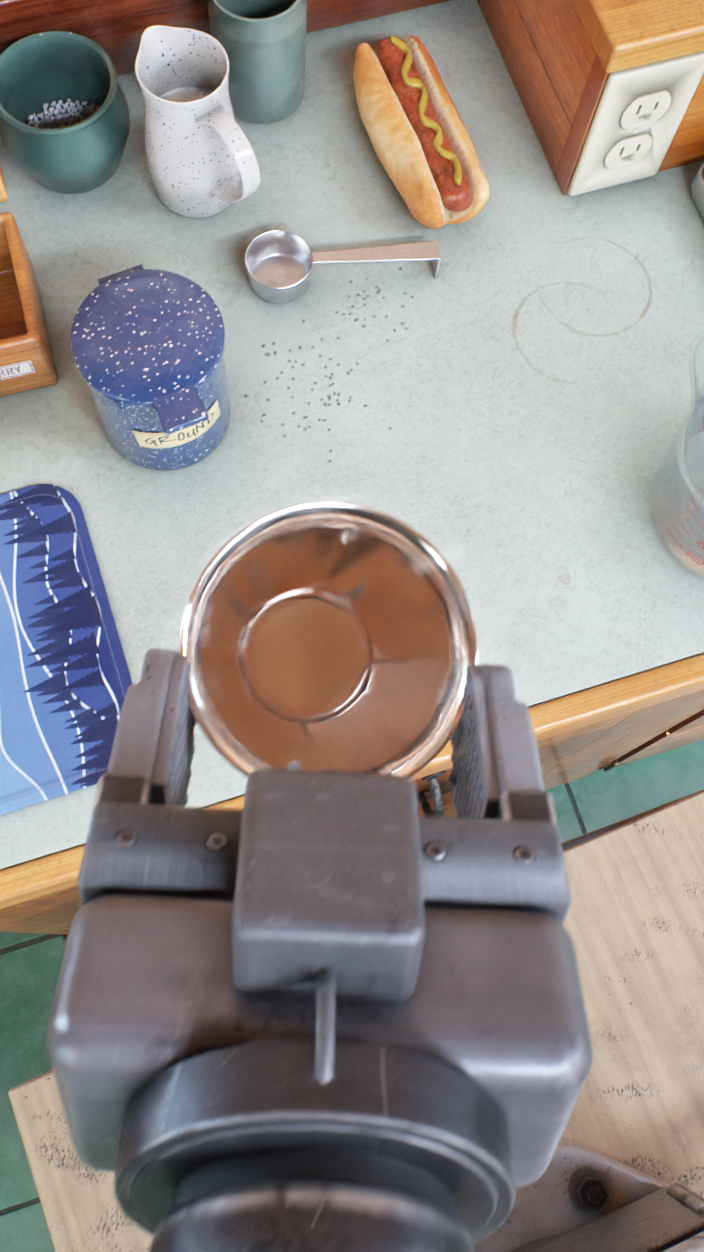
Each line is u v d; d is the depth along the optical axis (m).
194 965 0.190
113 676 0.668
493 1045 0.183
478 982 0.191
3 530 0.695
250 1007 0.185
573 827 1.545
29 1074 1.428
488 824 0.218
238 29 0.717
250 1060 0.172
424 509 0.711
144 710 0.246
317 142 0.795
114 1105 0.189
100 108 0.714
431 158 0.744
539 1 0.736
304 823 0.189
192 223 0.771
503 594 0.695
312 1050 0.172
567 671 0.680
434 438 0.726
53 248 0.762
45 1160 0.696
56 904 0.891
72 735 0.657
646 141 0.743
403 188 0.752
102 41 0.773
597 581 0.699
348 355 0.743
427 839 0.215
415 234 0.774
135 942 0.193
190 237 0.768
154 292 0.634
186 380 0.619
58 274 0.756
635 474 0.722
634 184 0.792
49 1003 1.455
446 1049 0.182
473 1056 0.182
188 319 0.629
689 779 1.570
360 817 0.191
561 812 1.551
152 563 0.694
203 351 0.624
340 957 0.177
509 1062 0.182
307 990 0.184
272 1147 0.170
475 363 0.744
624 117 0.711
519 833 0.217
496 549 0.704
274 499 0.710
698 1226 0.559
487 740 0.245
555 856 0.213
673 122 0.735
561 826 1.545
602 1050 0.726
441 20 0.832
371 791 0.195
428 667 0.294
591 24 0.665
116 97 0.726
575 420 0.733
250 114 0.787
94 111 0.779
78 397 0.728
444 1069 0.177
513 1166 0.204
